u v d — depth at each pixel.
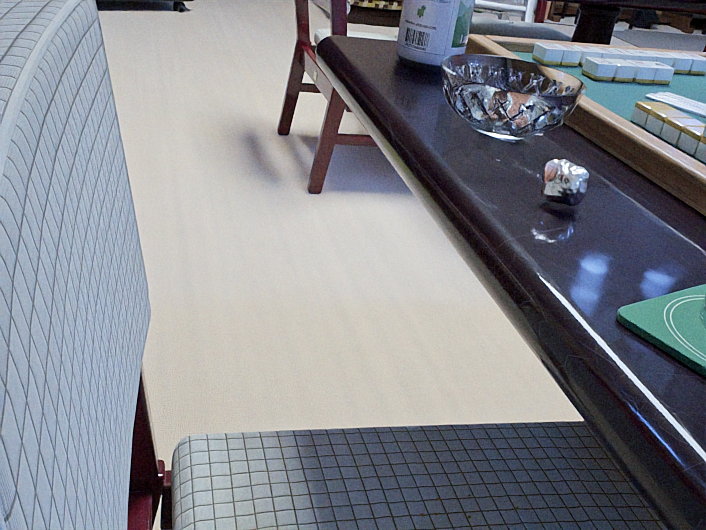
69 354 0.271
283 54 3.242
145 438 0.650
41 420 0.206
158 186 1.889
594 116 0.622
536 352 0.384
